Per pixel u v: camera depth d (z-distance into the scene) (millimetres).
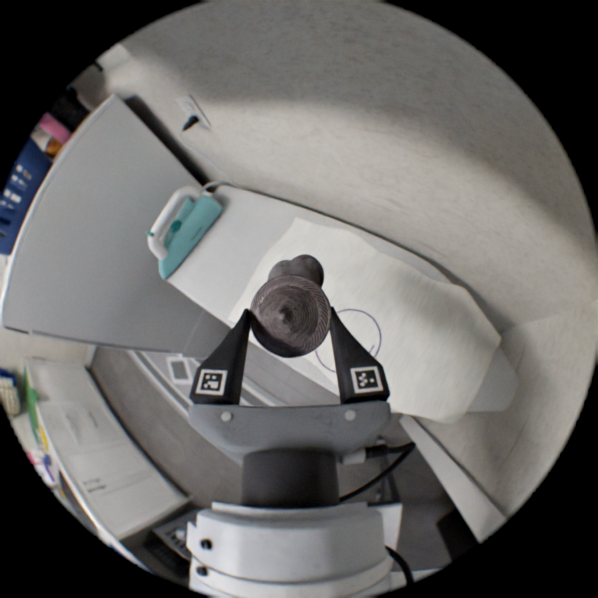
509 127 129
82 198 415
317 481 83
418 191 360
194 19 133
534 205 188
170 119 479
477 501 235
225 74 273
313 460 91
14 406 706
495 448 320
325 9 104
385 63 160
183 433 1422
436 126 212
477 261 413
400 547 802
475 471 333
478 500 235
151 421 1515
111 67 235
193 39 183
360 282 494
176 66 259
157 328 926
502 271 371
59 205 356
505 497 175
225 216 637
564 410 162
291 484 80
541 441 184
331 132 339
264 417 114
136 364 1671
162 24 131
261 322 190
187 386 1496
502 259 343
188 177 718
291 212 582
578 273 175
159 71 275
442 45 91
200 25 150
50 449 681
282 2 102
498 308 499
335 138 350
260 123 394
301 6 106
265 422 111
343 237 528
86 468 805
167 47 199
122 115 376
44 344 1263
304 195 615
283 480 81
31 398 861
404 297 460
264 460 91
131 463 1190
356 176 425
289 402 1308
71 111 277
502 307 479
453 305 426
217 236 625
